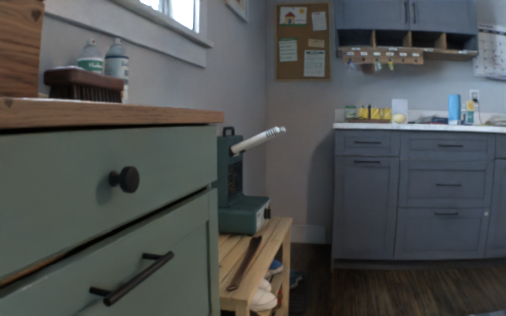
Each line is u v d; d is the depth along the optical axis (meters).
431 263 2.193
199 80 1.524
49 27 0.670
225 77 1.867
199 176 0.721
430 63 2.563
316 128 2.795
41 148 0.315
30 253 0.294
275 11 2.769
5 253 0.261
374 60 2.348
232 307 0.897
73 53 0.759
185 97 1.390
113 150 0.437
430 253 2.100
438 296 1.812
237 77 2.082
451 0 2.192
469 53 2.211
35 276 0.310
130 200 0.476
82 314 0.373
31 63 0.346
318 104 2.777
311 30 2.729
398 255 2.146
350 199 2.195
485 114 2.476
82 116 0.357
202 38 1.415
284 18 2.764
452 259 2.159
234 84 2.027
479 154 1.989
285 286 1.660
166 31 1.171
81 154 0.376
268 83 2.847
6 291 0.262
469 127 1.966
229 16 1.899
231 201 1.461
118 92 0.542
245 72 2.252
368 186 2.166
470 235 2.042
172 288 0.615
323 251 2.667
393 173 2.118
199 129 0.716
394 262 2.248
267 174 2.908
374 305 1.794
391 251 2.154
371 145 2.143
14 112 0.263
